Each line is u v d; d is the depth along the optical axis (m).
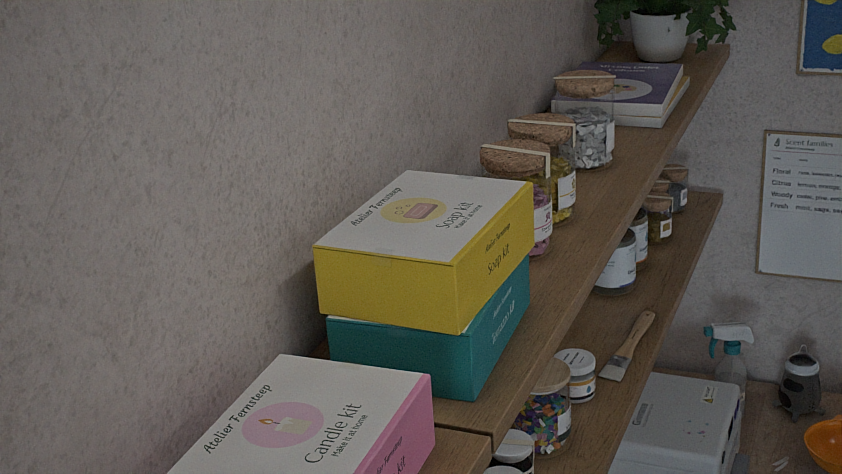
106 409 0.812
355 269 0.984
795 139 2.131
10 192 0.700
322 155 1.085
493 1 1.498
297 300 1.068
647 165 1.518
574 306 1.169
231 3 0.911
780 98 2.116
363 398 0.882
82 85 0.753
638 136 1.631
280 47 0.991
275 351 1.038
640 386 1.571
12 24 0.688
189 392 0.911
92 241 0.779
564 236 1.318
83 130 0.758
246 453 0.822
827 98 2.082
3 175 0.693
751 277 2.283
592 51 2.017
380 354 1.009
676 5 1.942
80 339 0.777
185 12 0.853
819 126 2.108
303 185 1.056
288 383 0.911
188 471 0.806
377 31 1.172
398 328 0.990
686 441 1.913
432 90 1.330
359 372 0.920
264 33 0.963
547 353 1.087
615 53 2.070
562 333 1.134
